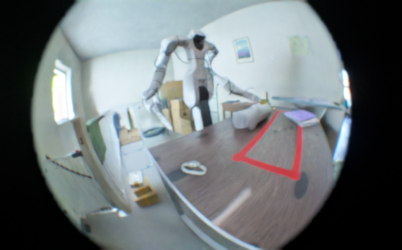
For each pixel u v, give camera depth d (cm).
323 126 55.4
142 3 81.3
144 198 76.1
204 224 56.4
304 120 33.8
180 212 54.9
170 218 64.9
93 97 198.8
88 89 185.3
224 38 165.6
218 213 13.9
